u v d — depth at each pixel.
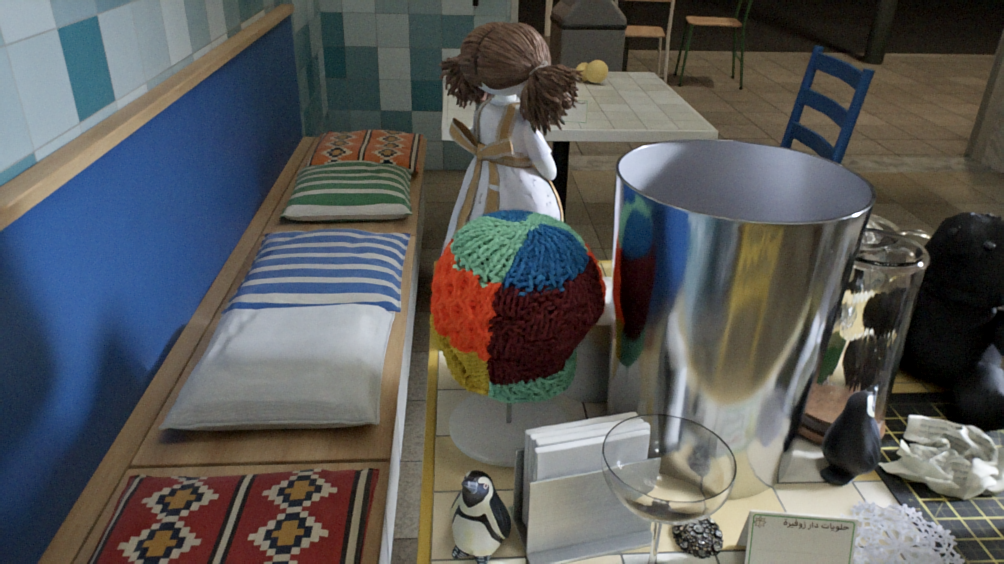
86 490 1.192
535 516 0.648
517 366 0.714
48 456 1.094
